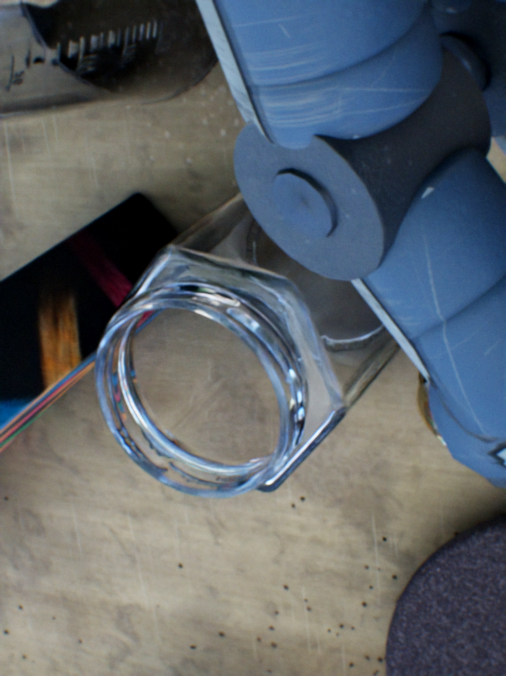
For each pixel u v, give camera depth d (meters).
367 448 0.469
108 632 0.567
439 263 0.109
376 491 0.475
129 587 0.550
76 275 0.421
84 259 0.427
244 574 0.519
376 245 0.108
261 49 0.101
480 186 0.110
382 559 0.486
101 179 0.473
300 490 0.490
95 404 0.517
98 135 0.466
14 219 0.498
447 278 0.109
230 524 0.511
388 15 0.101
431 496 0.465
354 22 0.100
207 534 0.519
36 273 0.410
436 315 0.110
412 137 0.107
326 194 0.108
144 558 0.539
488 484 0.453
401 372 0.450
